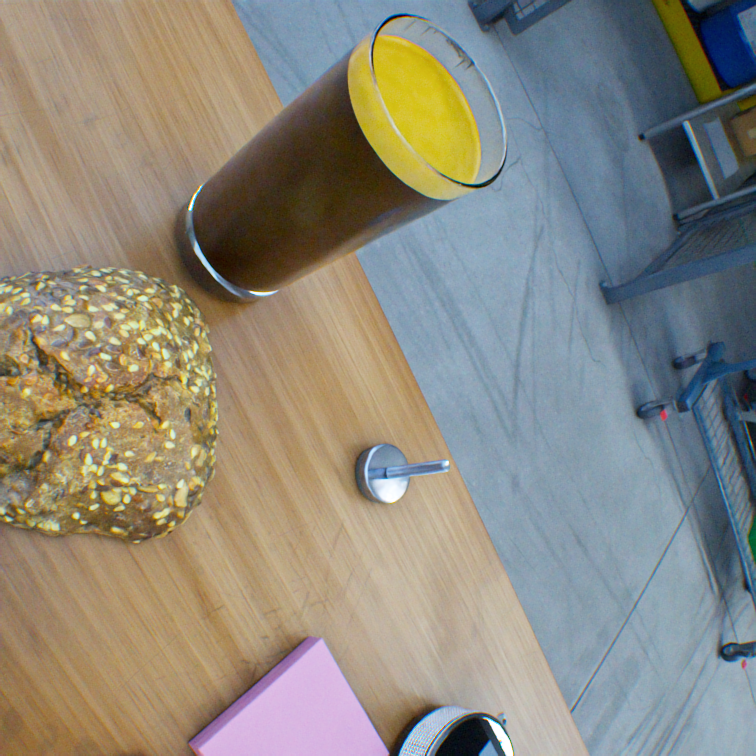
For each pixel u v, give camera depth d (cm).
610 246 243.7
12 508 21.9
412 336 163.5
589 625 191.1
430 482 38.0
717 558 261.2
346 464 34.3
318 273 35.5
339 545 33.1
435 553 37.3
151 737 25.1
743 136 320.3
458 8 209.3
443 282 175.0
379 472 34.3
